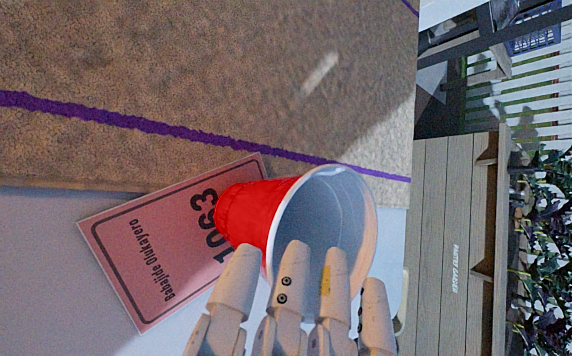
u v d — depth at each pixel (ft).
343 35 1.094
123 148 0.587
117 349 0.593
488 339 4.810
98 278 0.569
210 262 0.723
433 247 5.731
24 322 0.496
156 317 0.640
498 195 4.654
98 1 0.556
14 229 0.487
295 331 0.260
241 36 0.780
